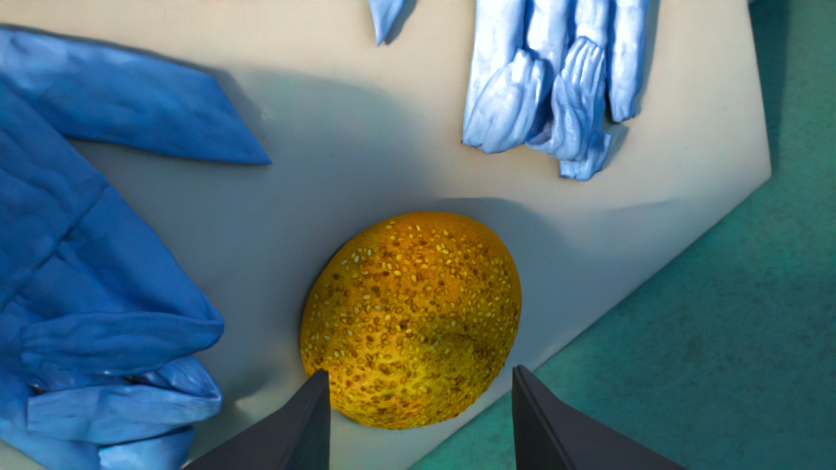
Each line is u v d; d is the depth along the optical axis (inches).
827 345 12.59
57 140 8.26
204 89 9.14
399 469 13.25
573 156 11.32
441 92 10.96
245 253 10.41
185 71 8.98
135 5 8.51
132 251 9.19
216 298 10.44
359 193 10.93
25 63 7.90
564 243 13.18
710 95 13.66
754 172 15.08
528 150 12.09
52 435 9.48
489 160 11.80
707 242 15.02
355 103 10.39
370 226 11.22
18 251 8.39
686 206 14.39
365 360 10.46
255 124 9.81
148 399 9.89
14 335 8.75
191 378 10.19
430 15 10.42
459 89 11.09
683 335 13.71
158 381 10.03
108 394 9.66
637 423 12.80
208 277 10.27
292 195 10.44
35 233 8.42
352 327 10.40
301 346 10.93
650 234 14.17
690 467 11.94
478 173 11.79
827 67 17.62
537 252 12.95
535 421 7.39
